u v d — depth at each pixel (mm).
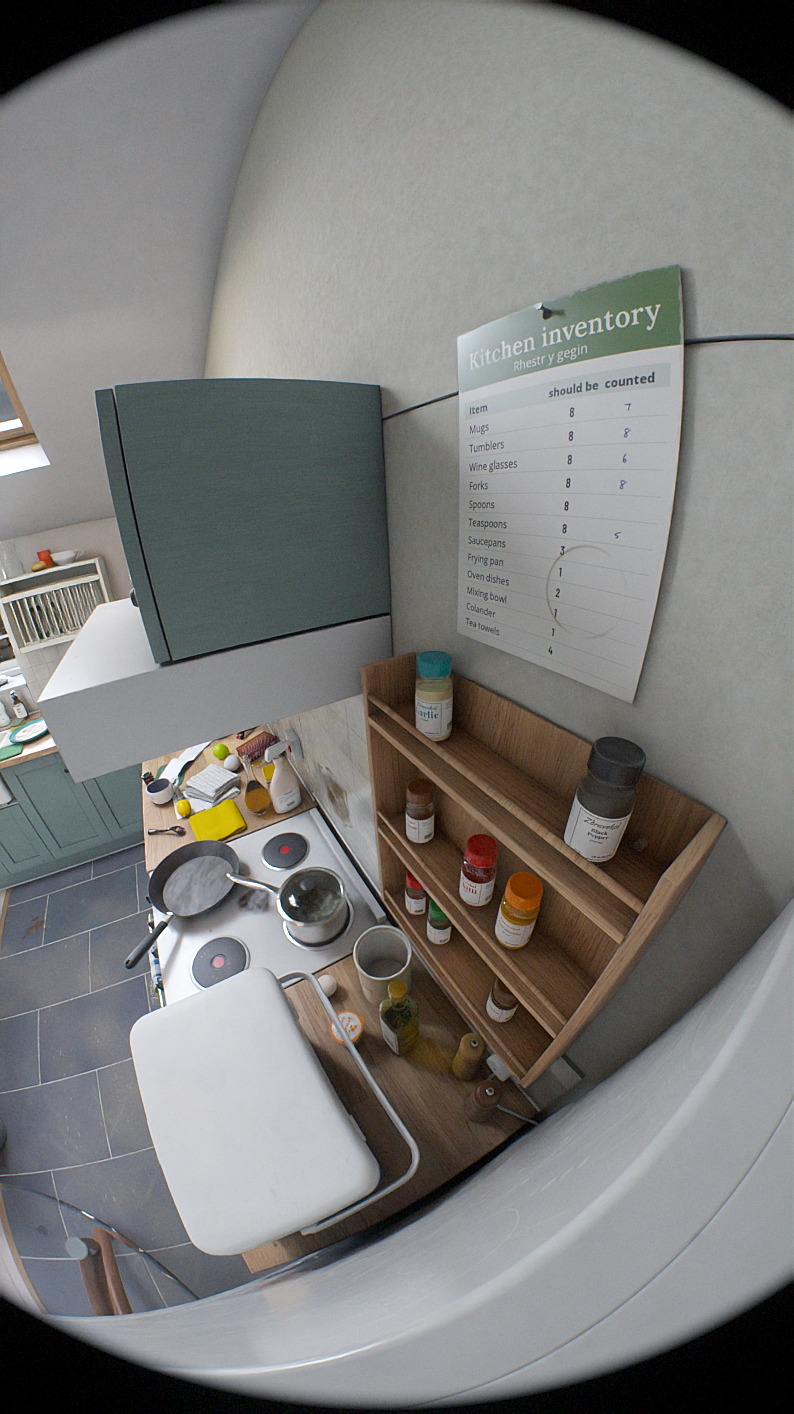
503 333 262
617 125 99
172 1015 483
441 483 393
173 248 732
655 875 271
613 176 132
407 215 283
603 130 109
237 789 1449
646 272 157
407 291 332
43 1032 1231
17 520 1658
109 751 423
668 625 239
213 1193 274
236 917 990
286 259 513
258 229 565
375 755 557
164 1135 329
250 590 445
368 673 497
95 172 393
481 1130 534
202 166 505
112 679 403
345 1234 372
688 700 240
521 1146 369
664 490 210
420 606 494
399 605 538
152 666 430
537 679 359
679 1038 187
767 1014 104
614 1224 57
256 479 400
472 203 224
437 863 544
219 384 341
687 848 212
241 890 1070
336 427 420
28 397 1011
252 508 410
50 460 1384
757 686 197
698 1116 81
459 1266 74
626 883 269
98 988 1484
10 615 1787
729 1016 126
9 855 1845
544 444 272
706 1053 114
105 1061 1187
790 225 74
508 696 400
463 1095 598
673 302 154
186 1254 570
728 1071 91
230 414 359
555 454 268
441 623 466
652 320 170
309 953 899
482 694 427
